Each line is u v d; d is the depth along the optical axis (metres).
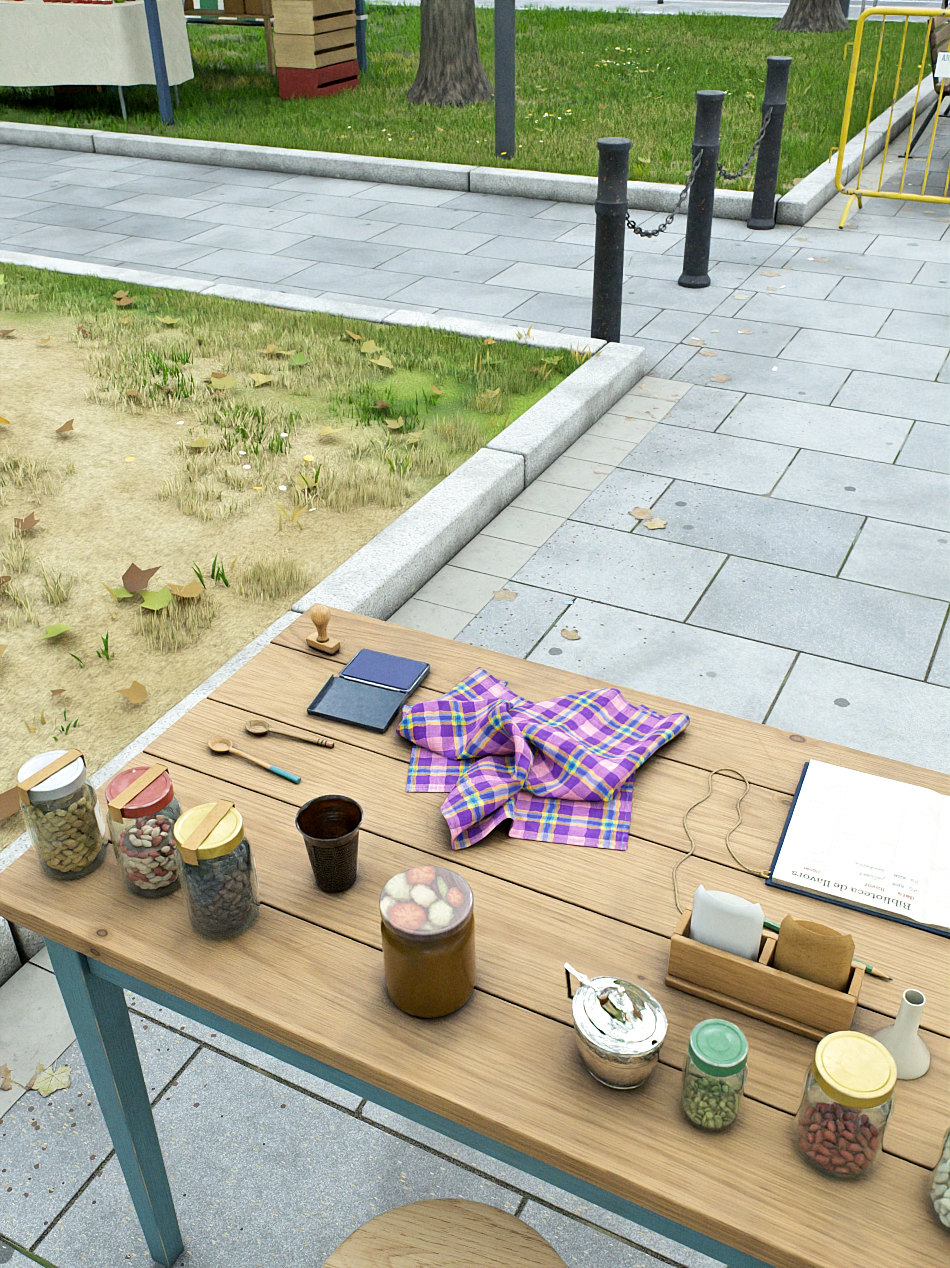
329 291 5.467
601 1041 1.006
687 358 4.659
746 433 4.045
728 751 1.428
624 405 4.264
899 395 4.306
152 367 4.028
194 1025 2.017
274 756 1.434
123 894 1.246
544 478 3.772
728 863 1.269
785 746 1.434
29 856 1.296
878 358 4.625
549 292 5.399
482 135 7.881
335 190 7.152
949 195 6.796
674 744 1.441
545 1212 1.728
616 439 4.018
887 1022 1.093
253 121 8.491
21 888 1.255
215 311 4.731
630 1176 0.970
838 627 3.022
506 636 3.012
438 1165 1.794
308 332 4.586
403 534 3.231
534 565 3.313
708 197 5.214
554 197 6.836
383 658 1.585
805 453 3.903
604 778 1.343
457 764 1.414
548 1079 1.048
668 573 3.263
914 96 8.889
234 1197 1.756
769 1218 0.938
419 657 1.608
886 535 3.425
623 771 1.357
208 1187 1.770
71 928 1.207
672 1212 0.960
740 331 4.906
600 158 4.221
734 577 3.241
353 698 1.519
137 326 4.539
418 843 1.303
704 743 1.442
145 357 4.060
